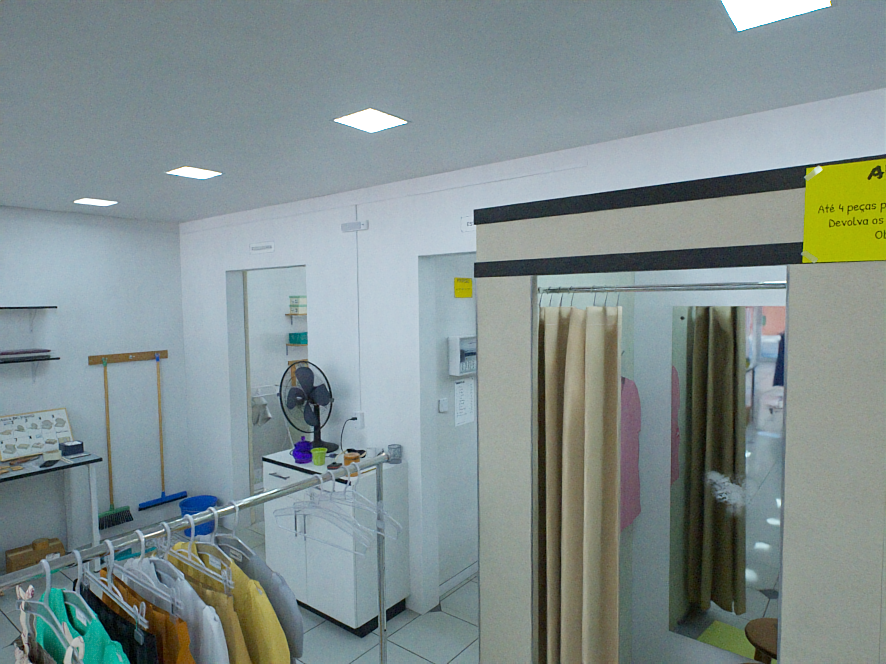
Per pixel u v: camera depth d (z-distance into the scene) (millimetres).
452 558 3582
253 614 1197
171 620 1110
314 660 2879
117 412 4450
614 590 1625
